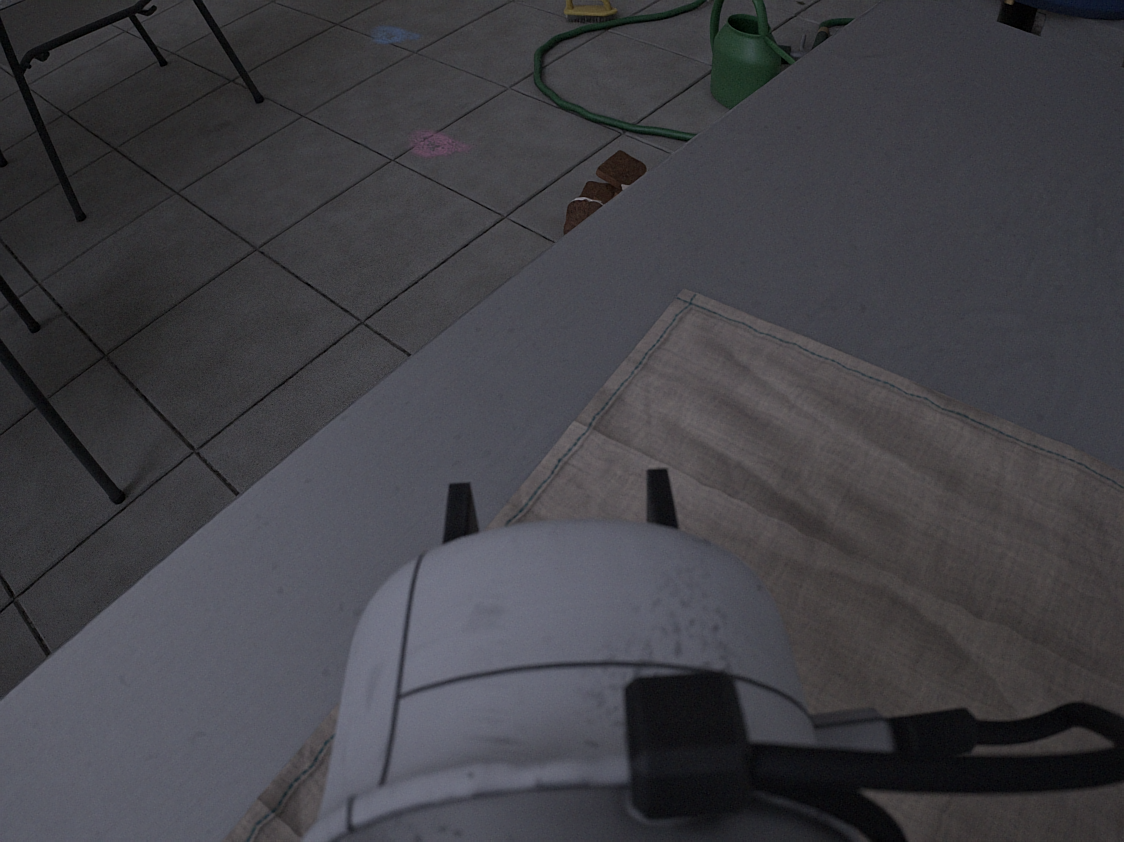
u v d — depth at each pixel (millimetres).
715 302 351
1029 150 411
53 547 1365
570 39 2370
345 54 2425
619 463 302
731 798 77
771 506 286
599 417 316
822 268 361
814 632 256
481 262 1755
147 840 225
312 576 281
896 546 272
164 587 281
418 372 338
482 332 350
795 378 322
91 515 1405
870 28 502
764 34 1909
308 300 1719
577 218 1753
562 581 120
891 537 275
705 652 113
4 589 1315
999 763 74
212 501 1410
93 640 269
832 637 254
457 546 132
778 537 278
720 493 291
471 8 2558
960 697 237
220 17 2716
